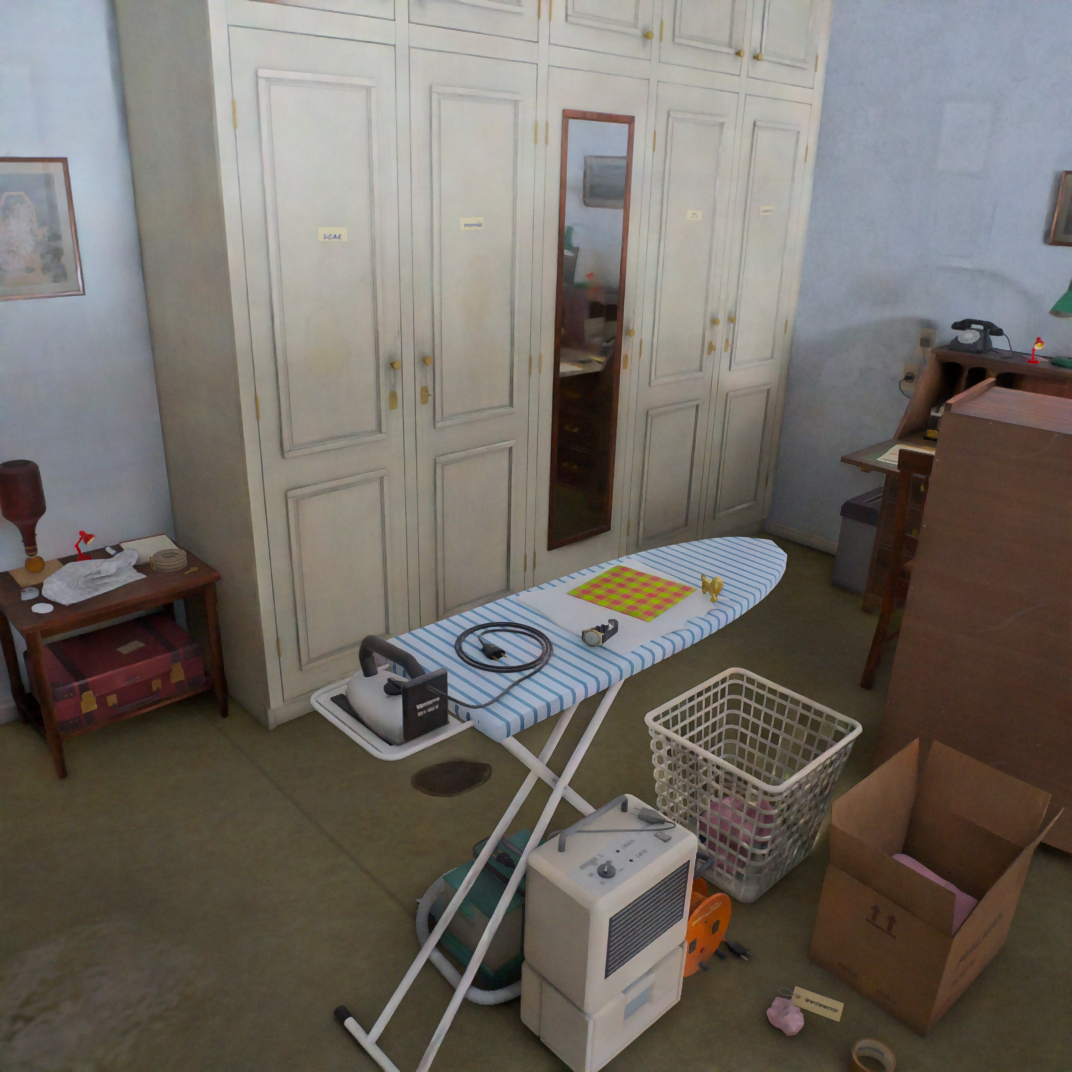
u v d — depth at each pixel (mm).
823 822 2597
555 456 3430
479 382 3077
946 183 3658
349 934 2161
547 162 2998
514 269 3030
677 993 1963
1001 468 2222
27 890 2240
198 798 2606
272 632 2804
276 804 2596
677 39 3222
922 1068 1860
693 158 3479
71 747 2805
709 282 3765
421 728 1425
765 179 3827
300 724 2974
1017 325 3595
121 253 2748
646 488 3892
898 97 3709
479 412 3115
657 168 3364
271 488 2654
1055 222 3391
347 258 2598
